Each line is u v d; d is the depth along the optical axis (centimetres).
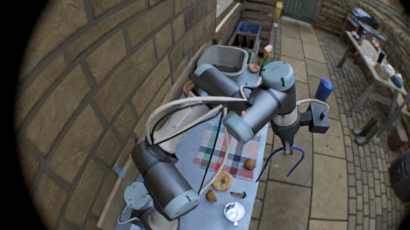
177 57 96.6
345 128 213.4
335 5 368.5
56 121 32.3
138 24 56.2
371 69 182.8
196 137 93.1
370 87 194.9
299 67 292.6
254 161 86.1
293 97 35.4
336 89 265.2
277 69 33.1
